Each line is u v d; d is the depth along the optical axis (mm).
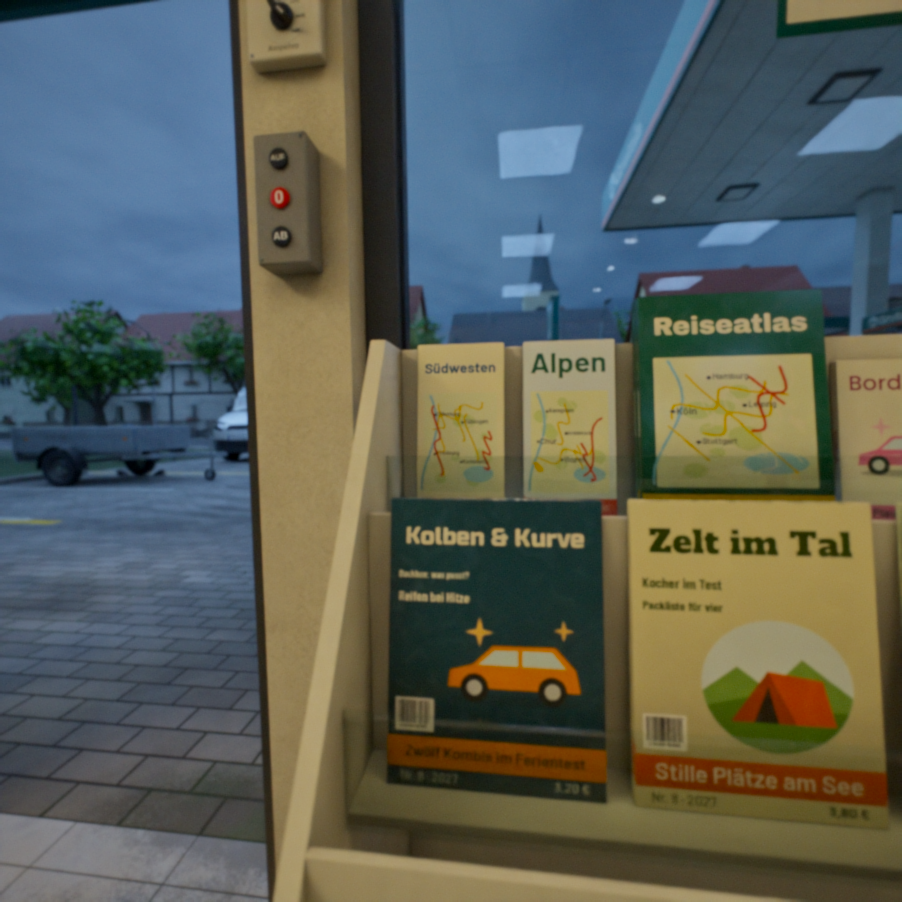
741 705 393
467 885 298
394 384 566
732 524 404
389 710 431
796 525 397
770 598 396
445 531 436
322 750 343
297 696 676
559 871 626
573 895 289
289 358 639
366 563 451
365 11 654
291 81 610
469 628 427
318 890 312
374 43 655
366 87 661
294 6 580
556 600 418
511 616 423
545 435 555
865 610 386
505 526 429
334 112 606
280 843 698
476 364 572
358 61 661
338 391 633
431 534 437
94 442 6439
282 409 646
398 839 581
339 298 624
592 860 619
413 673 430
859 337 531
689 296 531
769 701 390
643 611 408
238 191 651
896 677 404
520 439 589
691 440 517
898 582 398
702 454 514
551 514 424
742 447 509
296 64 598
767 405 510
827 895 583
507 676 419
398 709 430
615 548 427
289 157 572
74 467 6313
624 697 436
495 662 421
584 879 294
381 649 464
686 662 401
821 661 387
